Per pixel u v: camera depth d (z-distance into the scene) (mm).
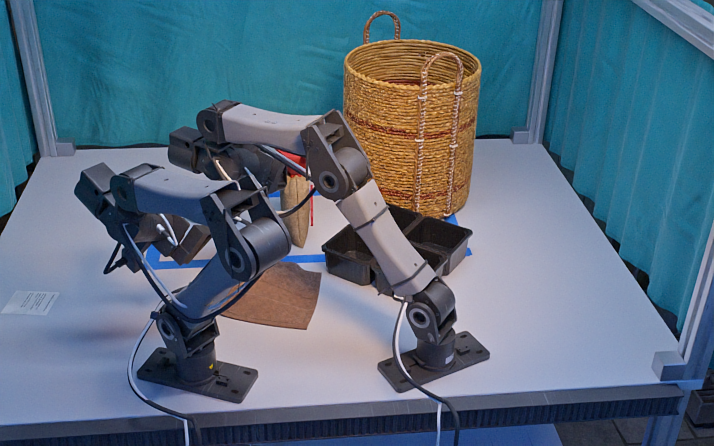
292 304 1501
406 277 1298
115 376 1335
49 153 2011
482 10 2003
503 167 2029
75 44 1940
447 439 2054
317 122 1326
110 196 1256
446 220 1797
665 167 1531
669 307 1529
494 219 1807
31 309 1481
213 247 1677
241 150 1471
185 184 1147
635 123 1621
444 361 1347
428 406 1299
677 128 1484
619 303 1549
